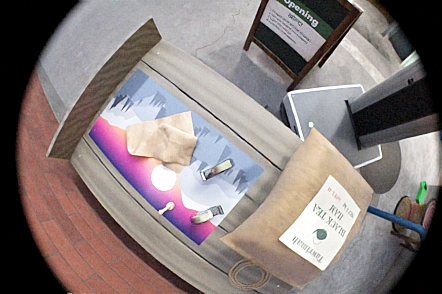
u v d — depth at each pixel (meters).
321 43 0.759
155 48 0.626
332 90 0.955
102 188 0.580
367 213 1.139
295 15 0.744
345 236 0.391
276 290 0.551
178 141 0.558
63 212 0.466
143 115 0.601
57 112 0.942
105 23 1.200
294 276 0.433
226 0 1.271
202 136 0.595
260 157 0.592
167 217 0.573
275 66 1.228
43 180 0.464
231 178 0.585
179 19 1.240
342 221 0.397
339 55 1.249
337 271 1.100
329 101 0.949
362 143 0.901
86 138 0.595
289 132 0.600
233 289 0.552
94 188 0.579
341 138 0.931
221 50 1.237
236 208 0.579
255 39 1.082
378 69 1.249
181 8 1.246
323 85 1.219
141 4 1.228
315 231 0.388
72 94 1.162
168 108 0.603
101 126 0.598
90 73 1.180
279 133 0.599
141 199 0.579
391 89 0.562
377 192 1.151
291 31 0.844
